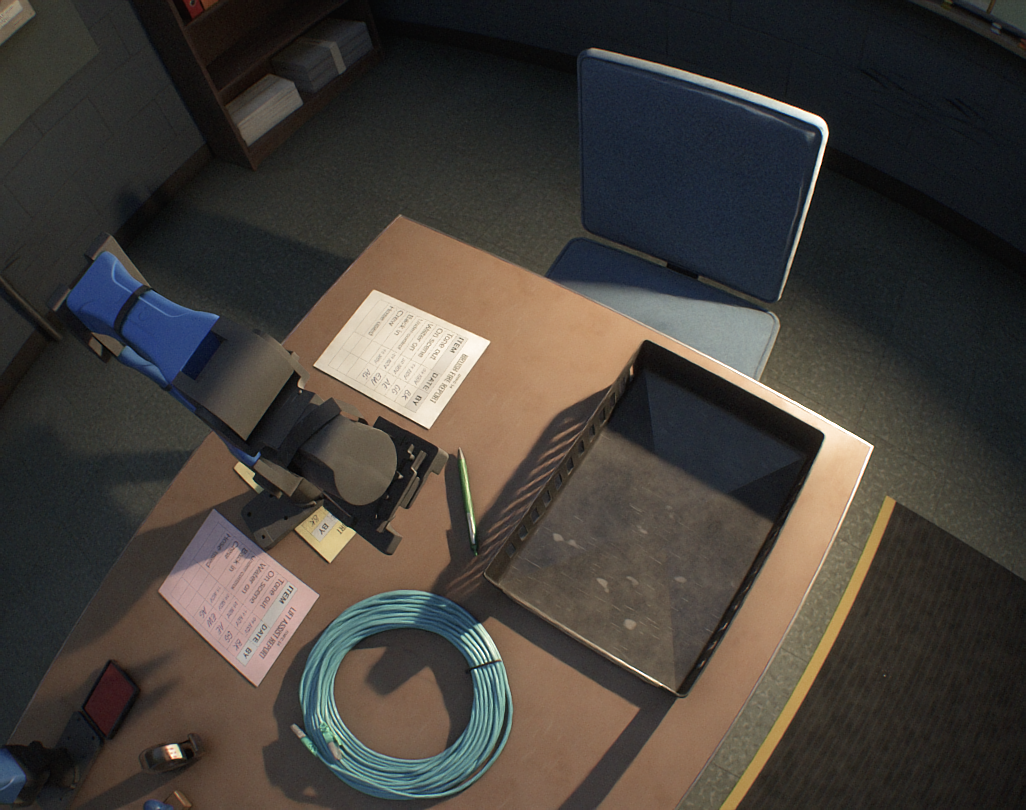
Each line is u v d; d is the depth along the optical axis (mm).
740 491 749
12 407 1974
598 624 702
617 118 1016
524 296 922
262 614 755
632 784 615
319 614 750
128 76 1838
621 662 677
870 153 1775
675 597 703
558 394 845
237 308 1981
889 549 1369
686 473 769
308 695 689
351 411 463
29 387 2002
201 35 1984
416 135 2251
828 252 1787
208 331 457
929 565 1329
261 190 2245
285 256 2054
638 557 731
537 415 835
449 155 2169
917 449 1471
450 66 2455
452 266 966
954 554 1326
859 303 1692
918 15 1252
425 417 853
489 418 842
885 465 1468
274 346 467
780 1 1525
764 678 1291
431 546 774
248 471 851
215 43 2062
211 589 778
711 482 759
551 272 1301
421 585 753
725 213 1059
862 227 1818
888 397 1549
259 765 665
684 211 1107
